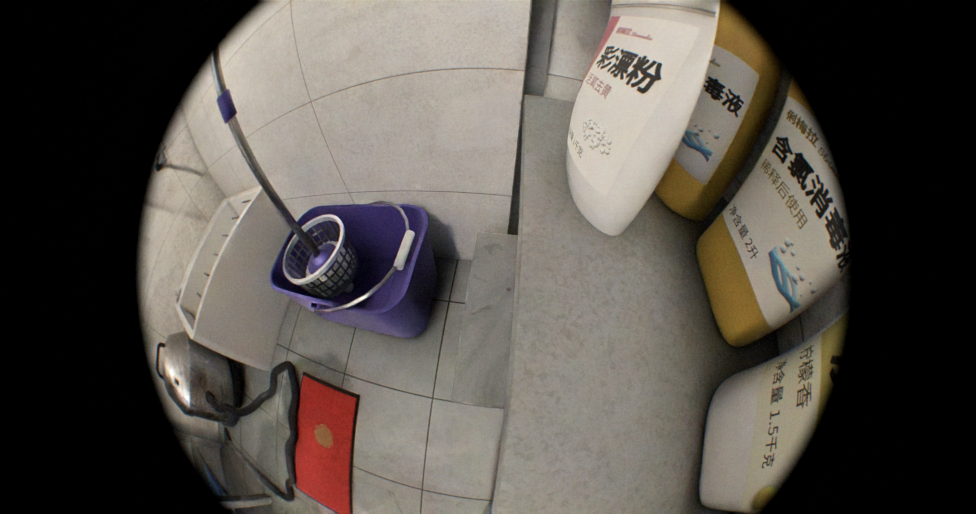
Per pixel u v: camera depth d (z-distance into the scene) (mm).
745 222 83
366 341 640
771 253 60
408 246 472
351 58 230
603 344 111
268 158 395
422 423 532
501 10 179
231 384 373
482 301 467
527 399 98
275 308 593
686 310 121
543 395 99
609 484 71
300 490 308
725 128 79
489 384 386
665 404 91
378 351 628
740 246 89
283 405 477
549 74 277
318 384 542
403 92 317
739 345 94
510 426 91
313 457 404
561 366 106
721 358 101
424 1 156
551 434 89
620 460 78
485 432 529
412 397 568
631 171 102
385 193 553
